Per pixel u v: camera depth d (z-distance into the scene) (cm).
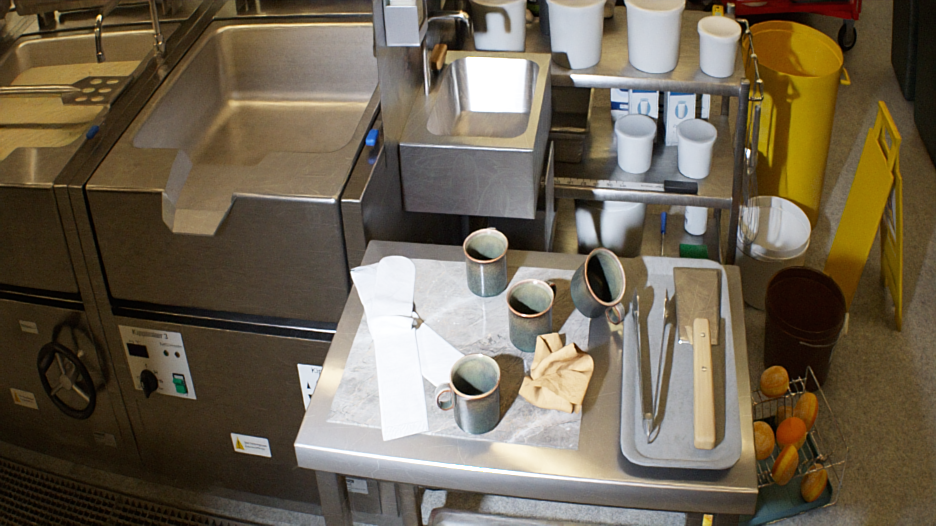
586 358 144.7
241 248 194.6
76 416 226.6
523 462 135.7
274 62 257.7
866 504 230.8
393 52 200.9
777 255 281.5
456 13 213.7
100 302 212.1
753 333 287.0
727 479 129.6
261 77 260.8
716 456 132.7
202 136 249.3
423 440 140.4
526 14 279.2
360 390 148.8
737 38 242.6
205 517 247.5
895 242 270.8
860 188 279.3
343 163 193.6
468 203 212.8
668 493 130.4
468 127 238.1
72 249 206.1
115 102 227.1
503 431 140.2
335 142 243.5
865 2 480.7
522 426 140.7
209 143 249.0
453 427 141.5
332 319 198.5
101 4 269.2
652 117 282.1
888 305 290.4
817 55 318.2
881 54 431.0
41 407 238.0
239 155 242.8
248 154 242.7
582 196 270.7
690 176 269.6
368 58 251.5
